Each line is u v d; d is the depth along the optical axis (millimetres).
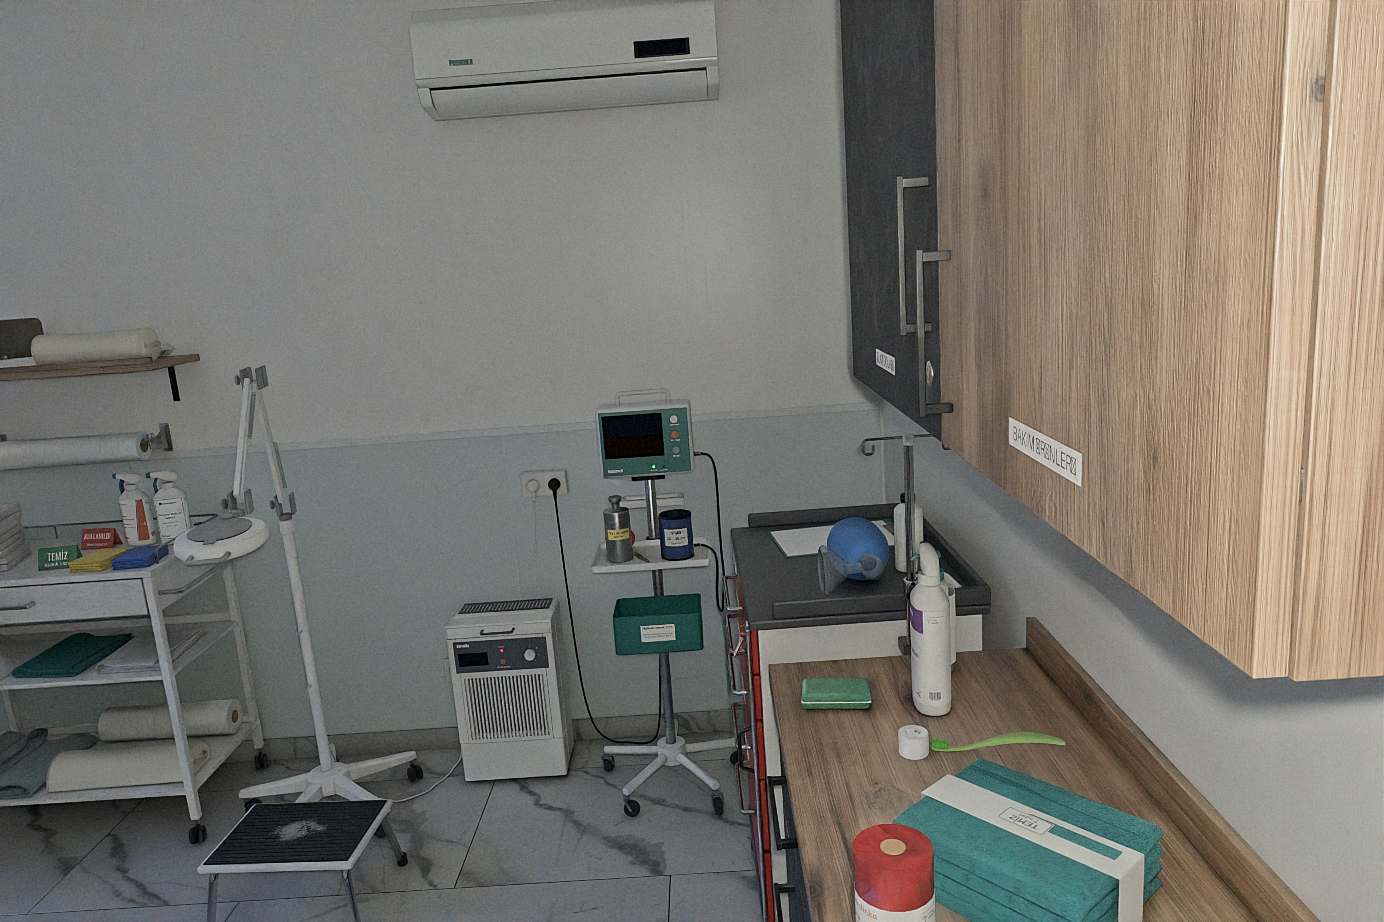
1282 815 1024
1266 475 457
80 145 3013
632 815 2922
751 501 3242
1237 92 457
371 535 3272
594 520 3258
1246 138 452
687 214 3049
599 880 2638
